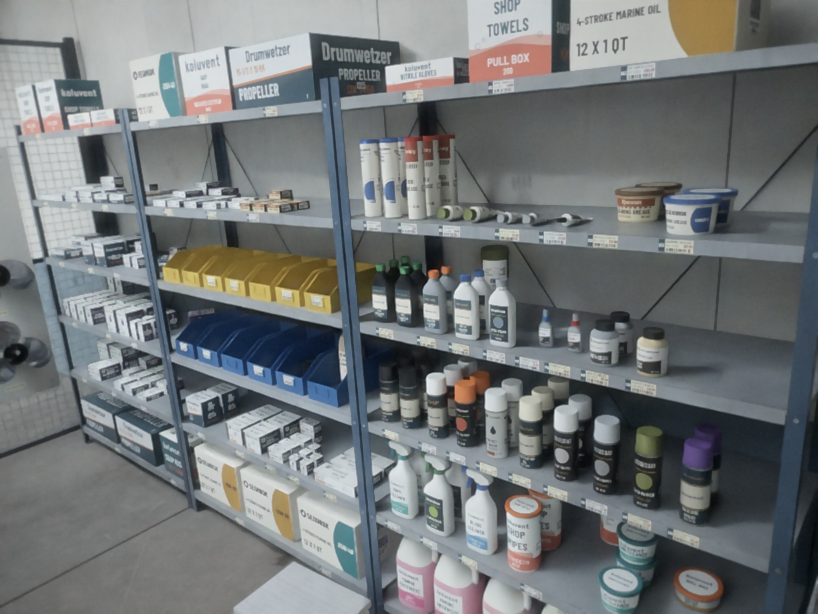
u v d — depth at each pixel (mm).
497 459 1853
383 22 2267
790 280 1628
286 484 2721
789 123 1545
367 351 2582
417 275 1970
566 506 2216
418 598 2256
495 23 1510
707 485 1469
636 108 1771
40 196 3577
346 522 2428
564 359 1618
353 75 2056
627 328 1589
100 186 3545
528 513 1848
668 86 1703
